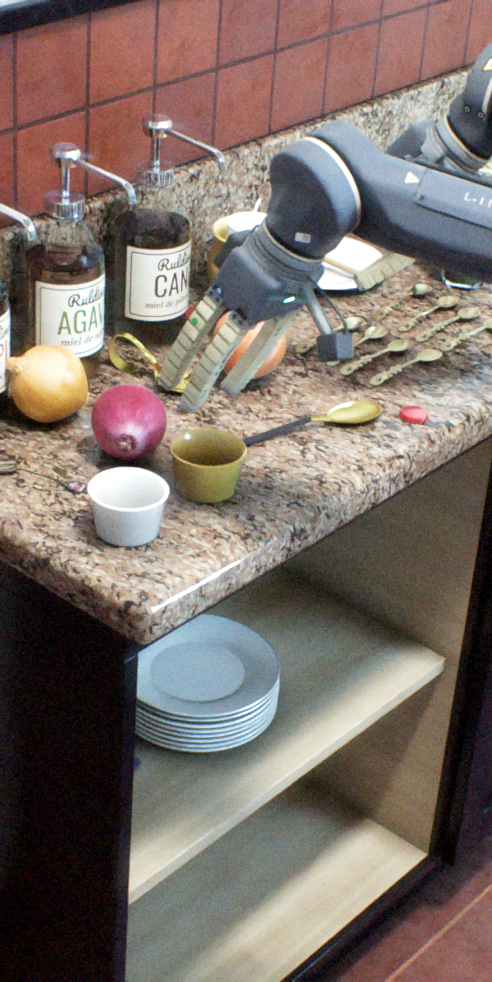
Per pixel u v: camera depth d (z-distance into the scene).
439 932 2.436
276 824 2.427
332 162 1.422
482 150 1.671
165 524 1.630
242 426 1.798
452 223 1.417
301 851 2.384
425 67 2.335
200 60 1.977
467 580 2.160
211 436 1.697
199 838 1.920
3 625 1.725
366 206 1.442
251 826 2.420
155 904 2.282
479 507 2.103
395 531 2.213
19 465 1.704
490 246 1.414
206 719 2.001
